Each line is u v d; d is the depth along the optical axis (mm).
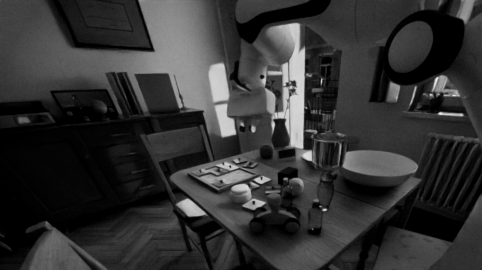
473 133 1480
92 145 1655
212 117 2618
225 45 1891
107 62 1809
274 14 443
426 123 1656
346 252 1550
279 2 431
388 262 640
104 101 1714
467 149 1542
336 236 547
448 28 314
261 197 739
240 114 658
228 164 999
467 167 1532
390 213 778
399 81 376
